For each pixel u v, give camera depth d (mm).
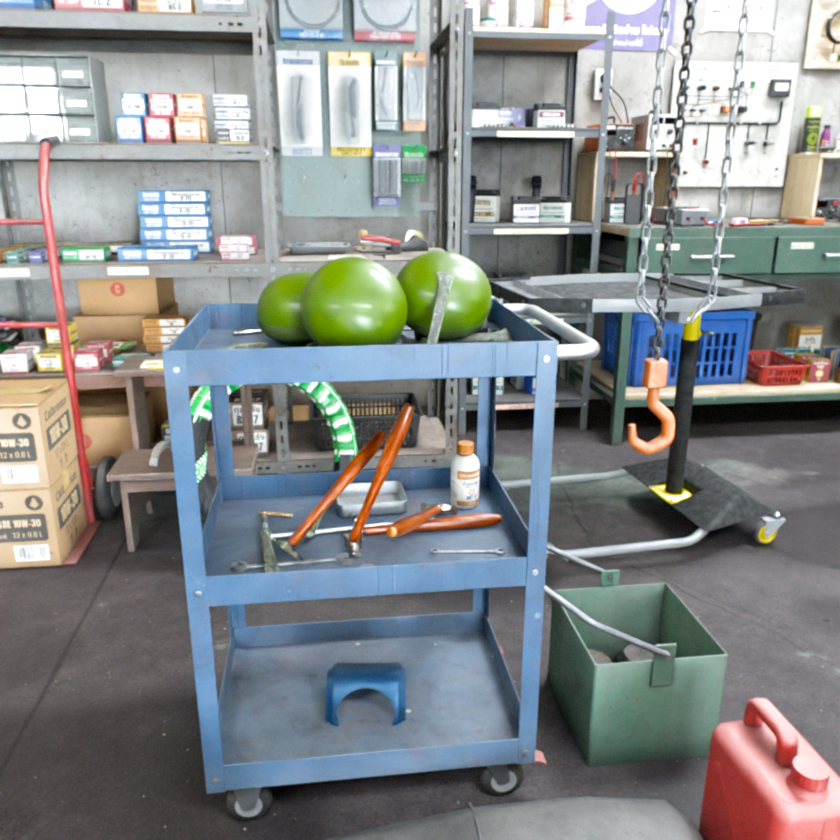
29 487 2045
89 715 1542
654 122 1163
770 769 1082
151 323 2717
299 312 1200
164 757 1430
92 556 2187
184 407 1032
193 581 1110
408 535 1344
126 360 2347
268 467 2858
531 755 1282
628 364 3158
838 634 1817
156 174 3184
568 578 2070
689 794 1346
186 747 1455
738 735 1148
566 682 1511
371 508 1277
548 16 3071
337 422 2355
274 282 1240
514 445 3095
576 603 1600
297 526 1378
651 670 1360
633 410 3560
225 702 1426
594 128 2920
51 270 2131
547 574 2090
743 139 3421
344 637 1621
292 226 3315
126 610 1915
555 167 3383
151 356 2399
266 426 2636
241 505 1465
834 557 2185
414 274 1200
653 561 2162
